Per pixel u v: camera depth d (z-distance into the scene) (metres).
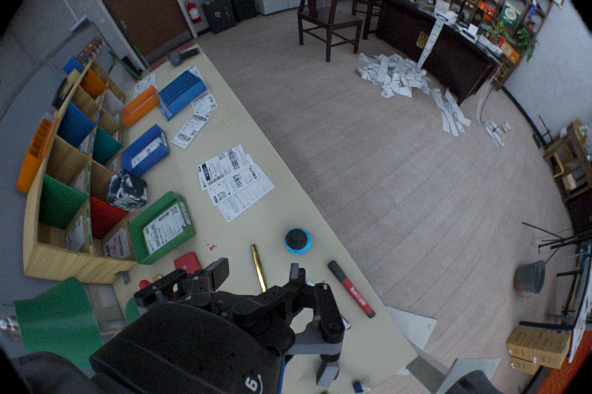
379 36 1.791
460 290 0.892
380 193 1.176
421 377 0.442
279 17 2.236
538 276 0.599
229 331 0.055
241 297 0.112
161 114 0.547
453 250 0.997
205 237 0.391
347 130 1.353
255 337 0.075
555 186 0.964
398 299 0.943
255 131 0.474
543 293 0.613
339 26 1.309
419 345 0.798
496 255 0.918
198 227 0.399
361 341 0.295
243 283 0.354
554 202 0.905
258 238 0.384
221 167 0.445
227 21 2.106
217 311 0.093
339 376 0.269
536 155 1.154
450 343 0.761
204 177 0.439
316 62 1.673
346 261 0.356
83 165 0.314
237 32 2.132
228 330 0.055
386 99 1.449
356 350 0.289
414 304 0.917
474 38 0.729
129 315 0.301
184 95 0.508
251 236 0.386
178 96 0.512
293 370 0.282
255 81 1.622
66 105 0.231
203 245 0.385
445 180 1.168
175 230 0.393
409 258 1.021
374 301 0.323
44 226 0.179
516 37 0.743
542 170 1.076
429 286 0.942
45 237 0.173
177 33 2.057
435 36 1.042
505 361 0.497
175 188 0.438
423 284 0.953
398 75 1.409
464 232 1.025
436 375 0.380
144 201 0.417
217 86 0.559
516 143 1.232
